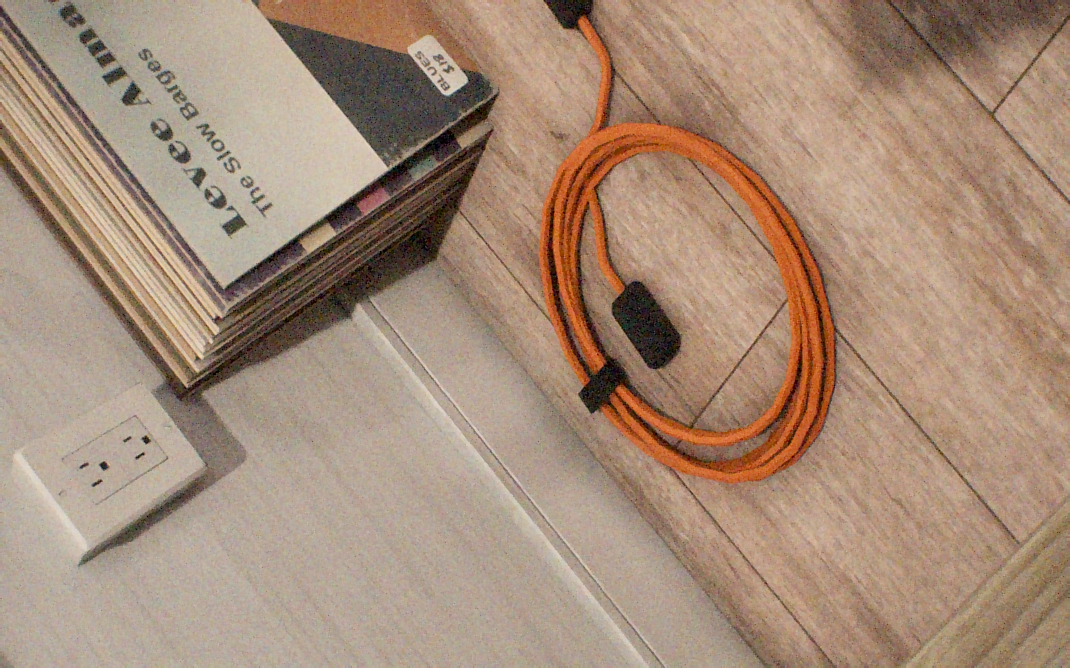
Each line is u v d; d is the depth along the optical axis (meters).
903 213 1.053
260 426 1.052
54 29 1.020
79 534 0.885
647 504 1.224
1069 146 0.985
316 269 1.071
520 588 1.112
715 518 1.195
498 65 1.186
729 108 1.098
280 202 1.033
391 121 1.120
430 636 1.030
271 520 1.006
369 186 1.097
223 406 1.042
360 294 1.181
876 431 1.106
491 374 1.219
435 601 1.052
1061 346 1.022
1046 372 1.032
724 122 1.103
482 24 1.184
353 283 1.183
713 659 1.172
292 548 1.003
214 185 1.014
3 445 0.914
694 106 1.111
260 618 0.953
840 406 1.116
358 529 1.049
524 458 1.180
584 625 1.129
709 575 1.212
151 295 1.007
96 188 1.008
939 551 1.106
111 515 0.906
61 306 1.008
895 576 1.129
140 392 0.978
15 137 1.031
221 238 0.995
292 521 1.017
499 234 1.228
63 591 0.879
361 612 1.006
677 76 1.112
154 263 0.999
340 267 1.114
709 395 1.169
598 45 1.124
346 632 0.988
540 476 1.179
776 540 1.173
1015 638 0.935
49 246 1.034
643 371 1.193
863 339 1.093
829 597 1.162
